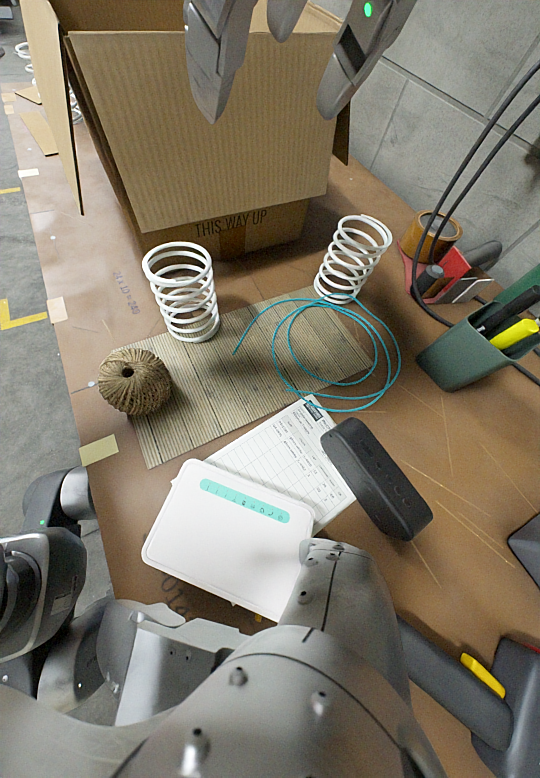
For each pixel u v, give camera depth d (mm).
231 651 85
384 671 65
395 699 52
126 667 95
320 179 368
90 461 288
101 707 774
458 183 505
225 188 320
